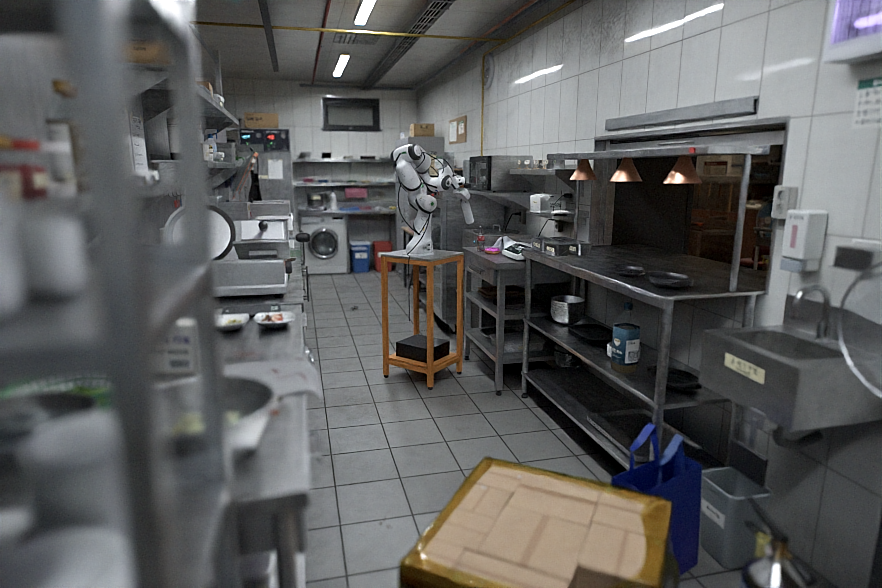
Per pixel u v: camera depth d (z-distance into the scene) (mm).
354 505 2437
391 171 8287
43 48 1642
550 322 3392
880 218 1755
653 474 2040
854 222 1838
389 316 5575
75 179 1362
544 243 3251
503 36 4760
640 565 1398
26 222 627
